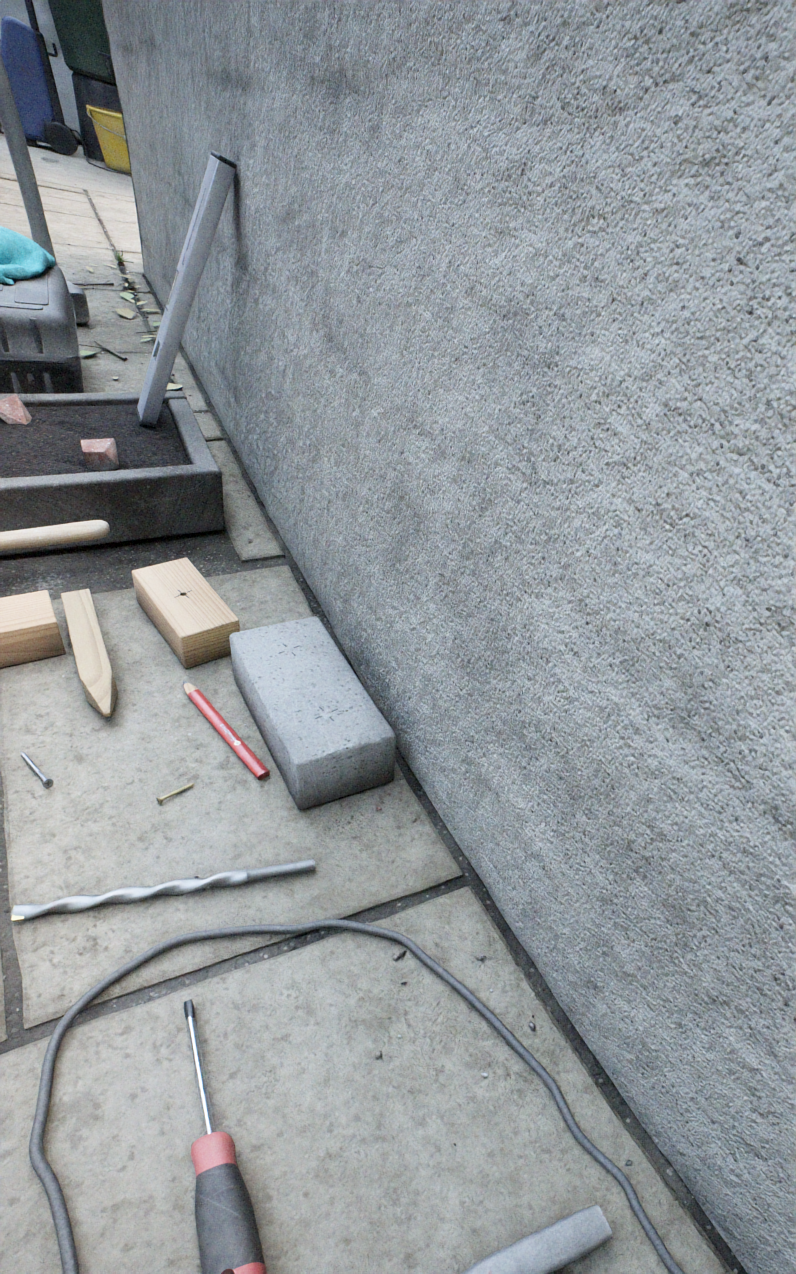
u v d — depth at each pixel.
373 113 0.503
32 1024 0.445
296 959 0.544
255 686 0.670
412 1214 0.430
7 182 2.517
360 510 0.694
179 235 1.308
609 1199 0.470
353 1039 0.510
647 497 0.354
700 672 0.355
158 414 0.981
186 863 0.576
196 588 0.786
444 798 0.674
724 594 0.328
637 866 0.440
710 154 0.268
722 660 0.340
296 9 0.582
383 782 0.701
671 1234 0.461
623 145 0.305
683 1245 0.456
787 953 0.351
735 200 0.265
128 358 1.390
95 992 0.466
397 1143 0.463
